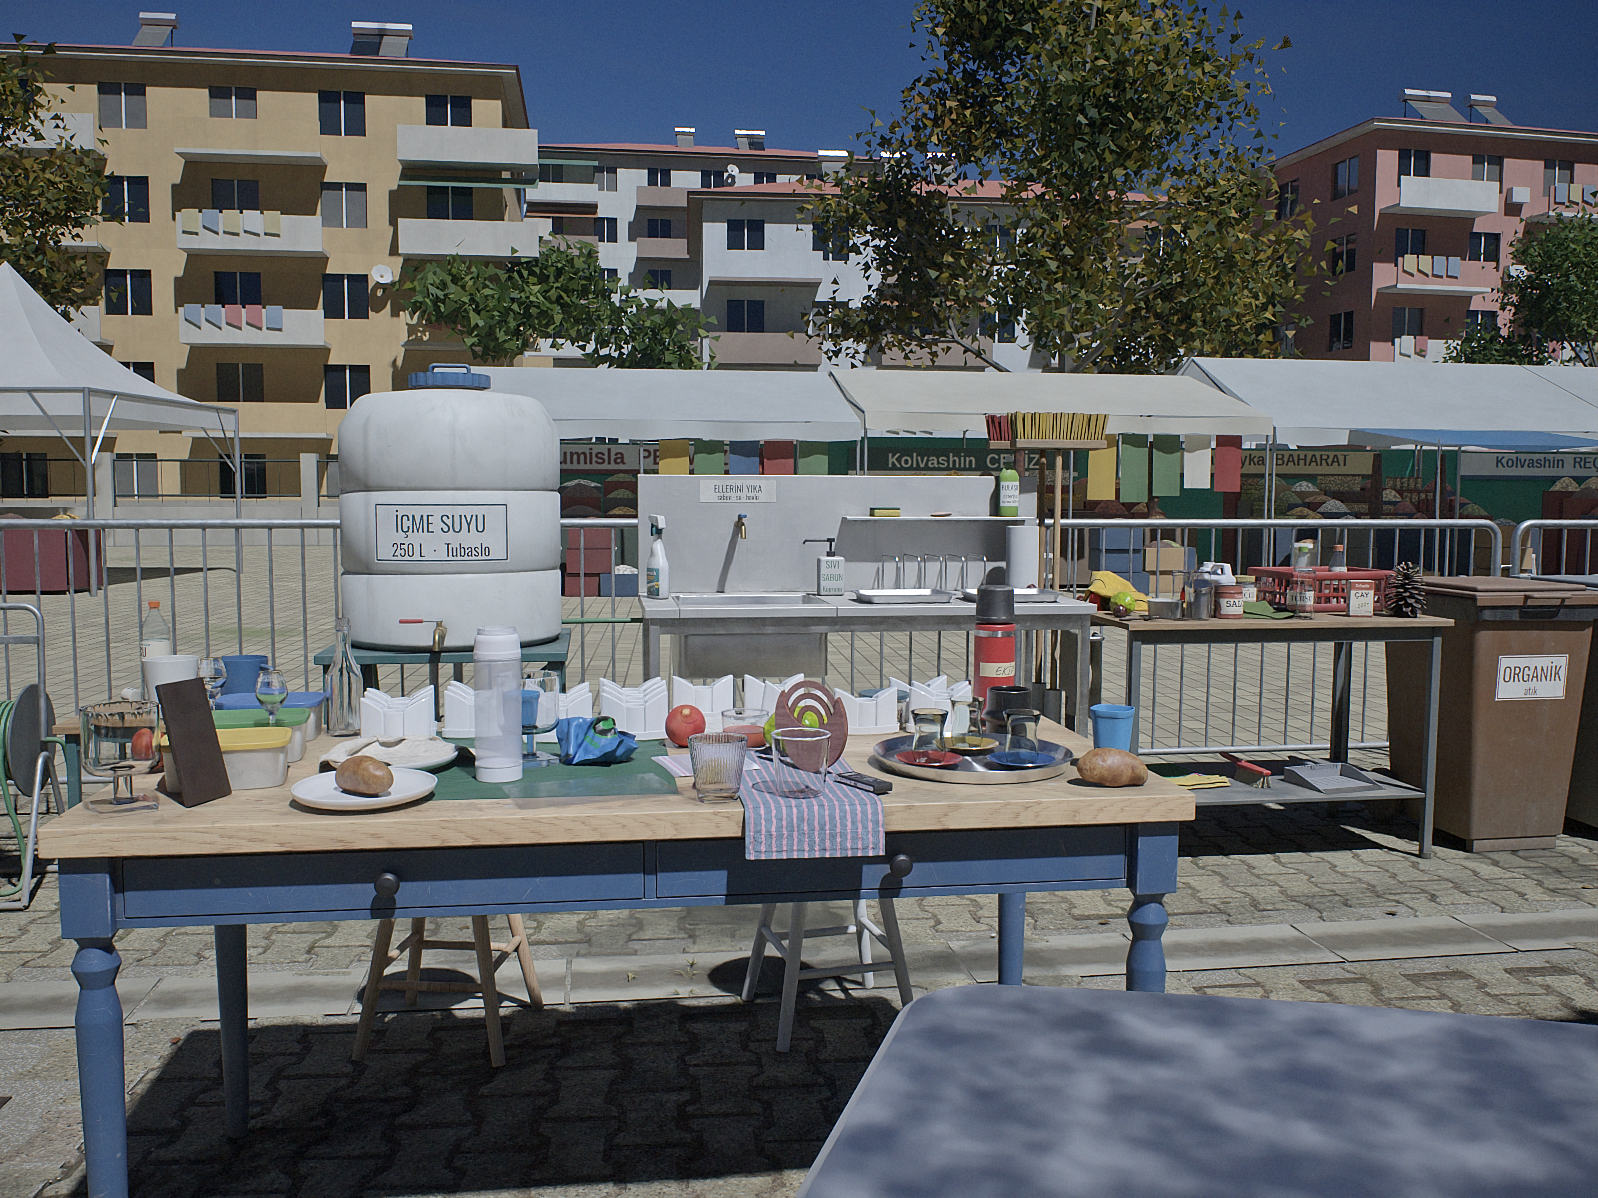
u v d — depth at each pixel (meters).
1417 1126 0.501
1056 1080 0.541
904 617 4.028
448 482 3.901
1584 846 4.512
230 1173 2.323
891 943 2.933
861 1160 0.476
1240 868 4.240
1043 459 4.720
